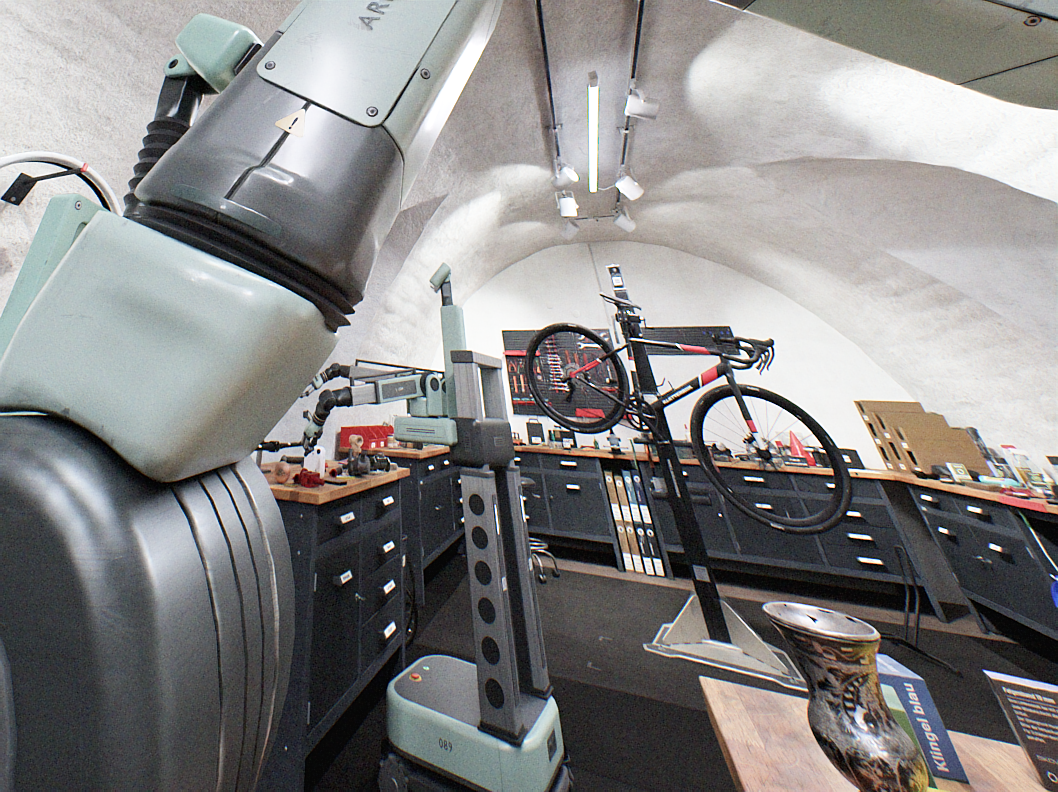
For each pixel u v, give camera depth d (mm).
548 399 5397
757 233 4389
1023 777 482
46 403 113
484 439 1920
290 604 147
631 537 4151
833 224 3624
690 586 3774
